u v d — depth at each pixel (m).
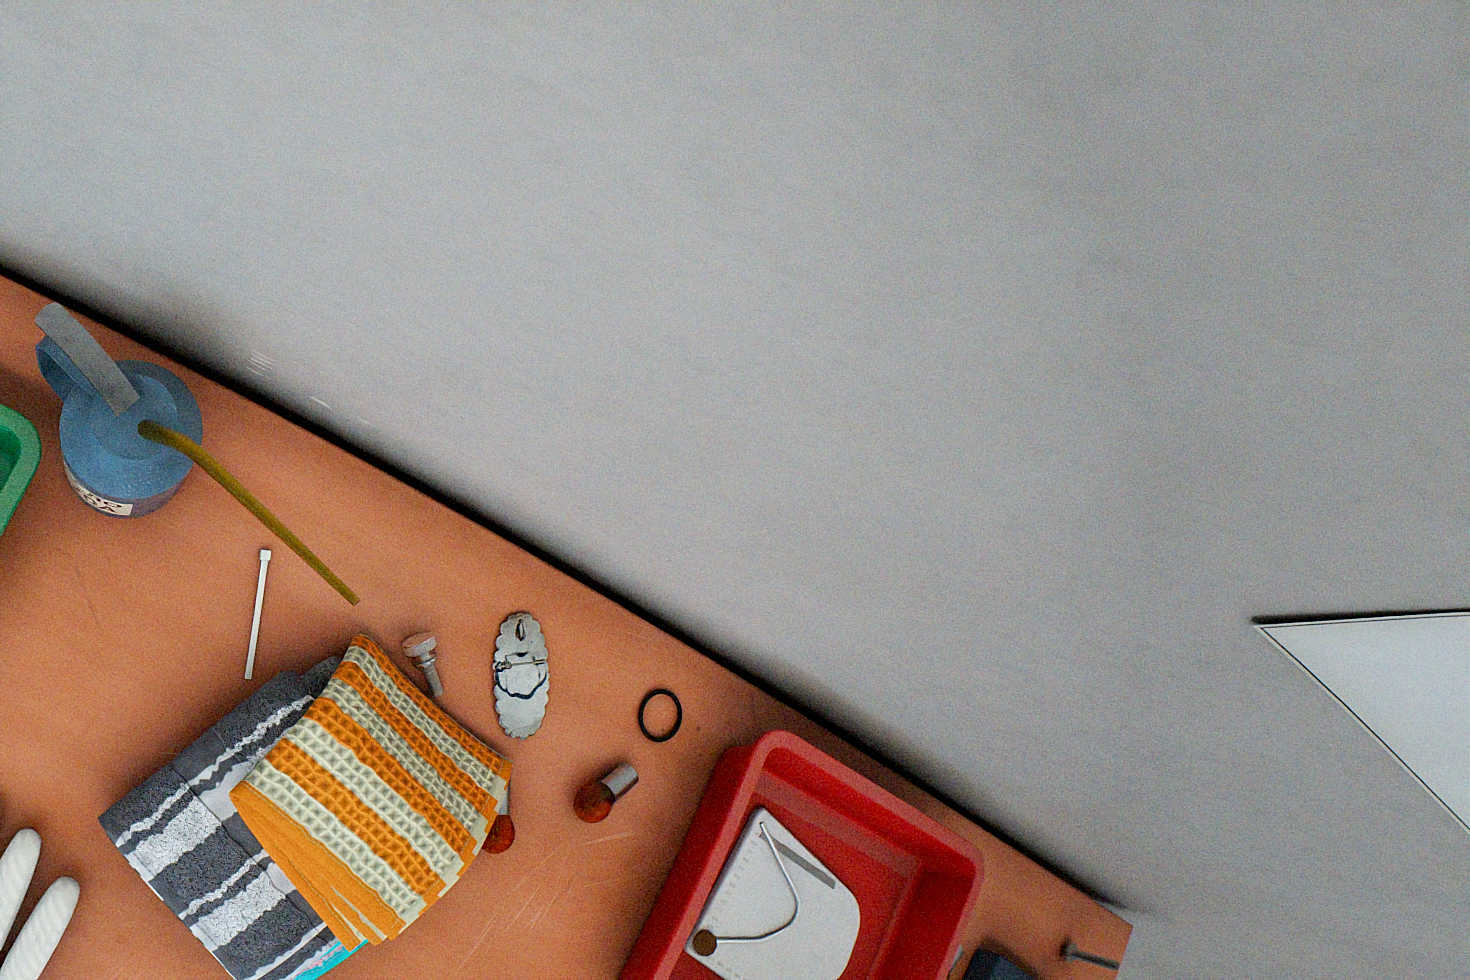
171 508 0.508
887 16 0.129
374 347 0.401
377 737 0.444
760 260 0.212
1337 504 0.132
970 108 0.133
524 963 0.473
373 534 0.507
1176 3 0.089
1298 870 0.272
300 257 0.359
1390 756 0.175
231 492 0.357
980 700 0.352
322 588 0.503
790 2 0.141
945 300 0.179
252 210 0.343
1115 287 0.139
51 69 0.315
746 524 0.350
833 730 0.522
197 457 0.365
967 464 0.224
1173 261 0.124
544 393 0.353
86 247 0.461
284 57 0.248
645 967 0.445
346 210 0.309
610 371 0.309
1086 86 0.111
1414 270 0.087
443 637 0.499
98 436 0.412
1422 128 0.072
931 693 0.381
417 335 0.368
